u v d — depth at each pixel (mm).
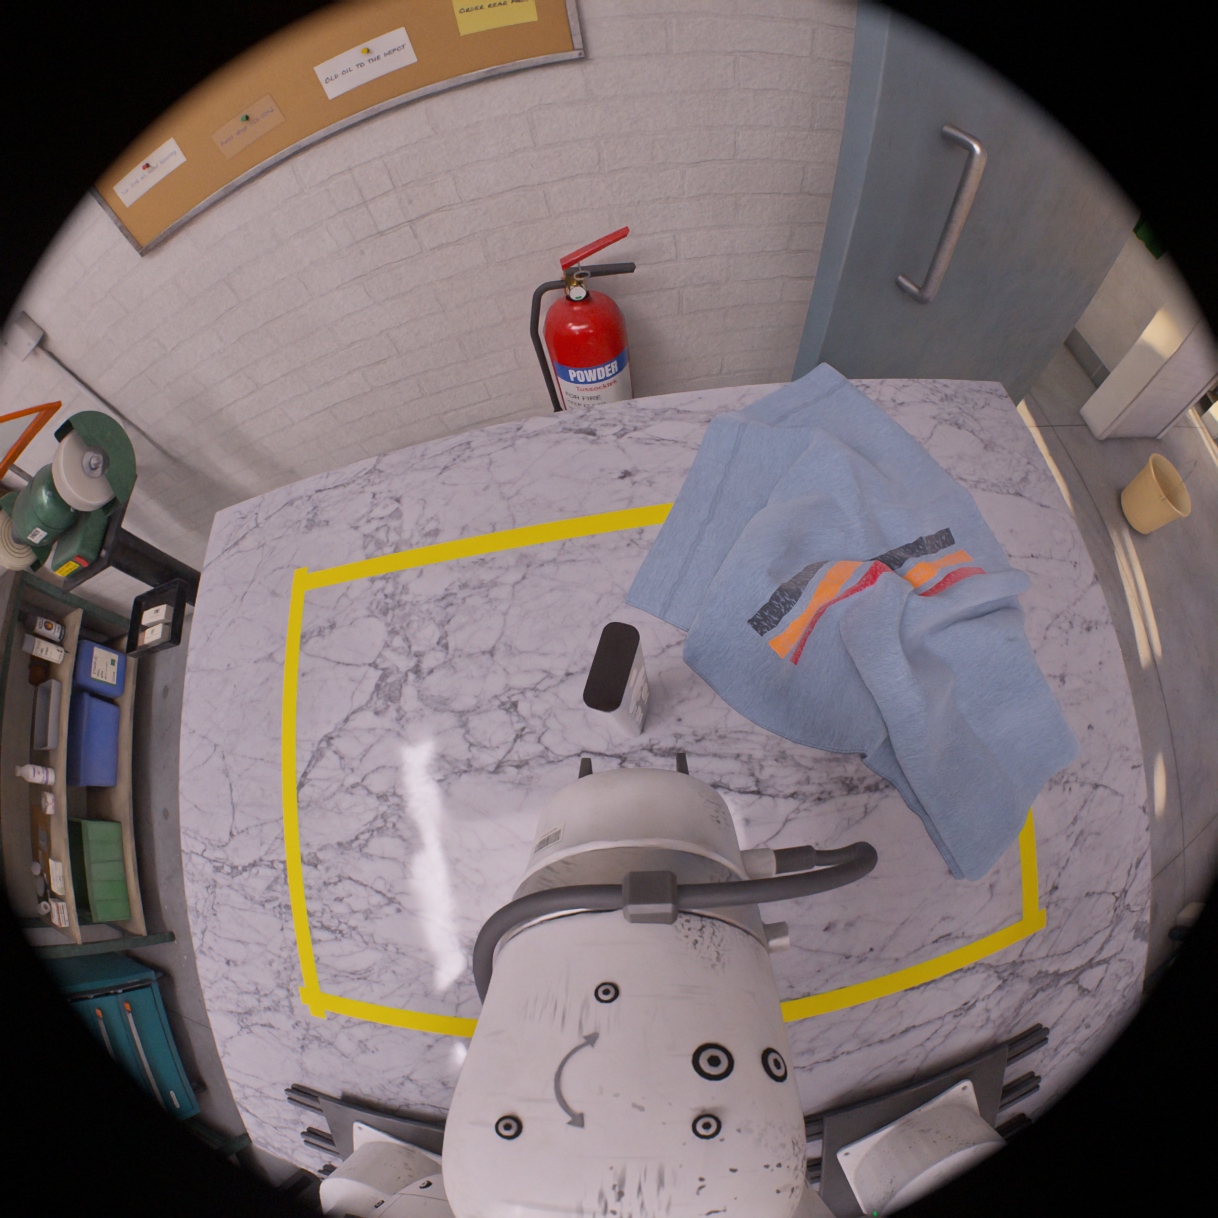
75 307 389
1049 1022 208
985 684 313
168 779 1340
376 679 405
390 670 406
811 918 298
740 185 575
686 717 363
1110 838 259
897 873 298
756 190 584
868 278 434
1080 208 335
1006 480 393
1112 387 1140
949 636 336
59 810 841
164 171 290
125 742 1243
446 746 378
